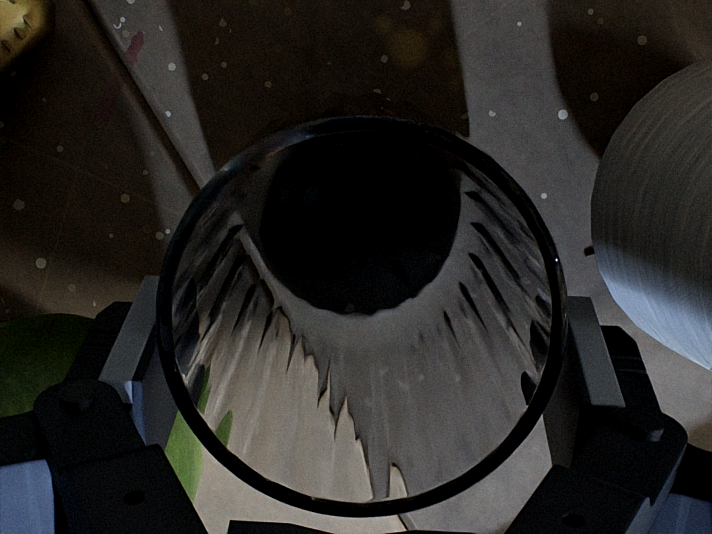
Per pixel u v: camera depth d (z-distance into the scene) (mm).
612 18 262
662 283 213
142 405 166
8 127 267
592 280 276
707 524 151
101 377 165
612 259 241
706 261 191
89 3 263
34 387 219
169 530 126
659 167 218
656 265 214
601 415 164
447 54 264
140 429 168
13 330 233
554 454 184
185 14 262
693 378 281
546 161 269
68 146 268
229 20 262
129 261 274
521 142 268
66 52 263
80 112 266
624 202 230
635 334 279
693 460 158
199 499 288
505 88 266
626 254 230
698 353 215
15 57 250
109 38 265
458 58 264
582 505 133
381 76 265
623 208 231
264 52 264
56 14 262
